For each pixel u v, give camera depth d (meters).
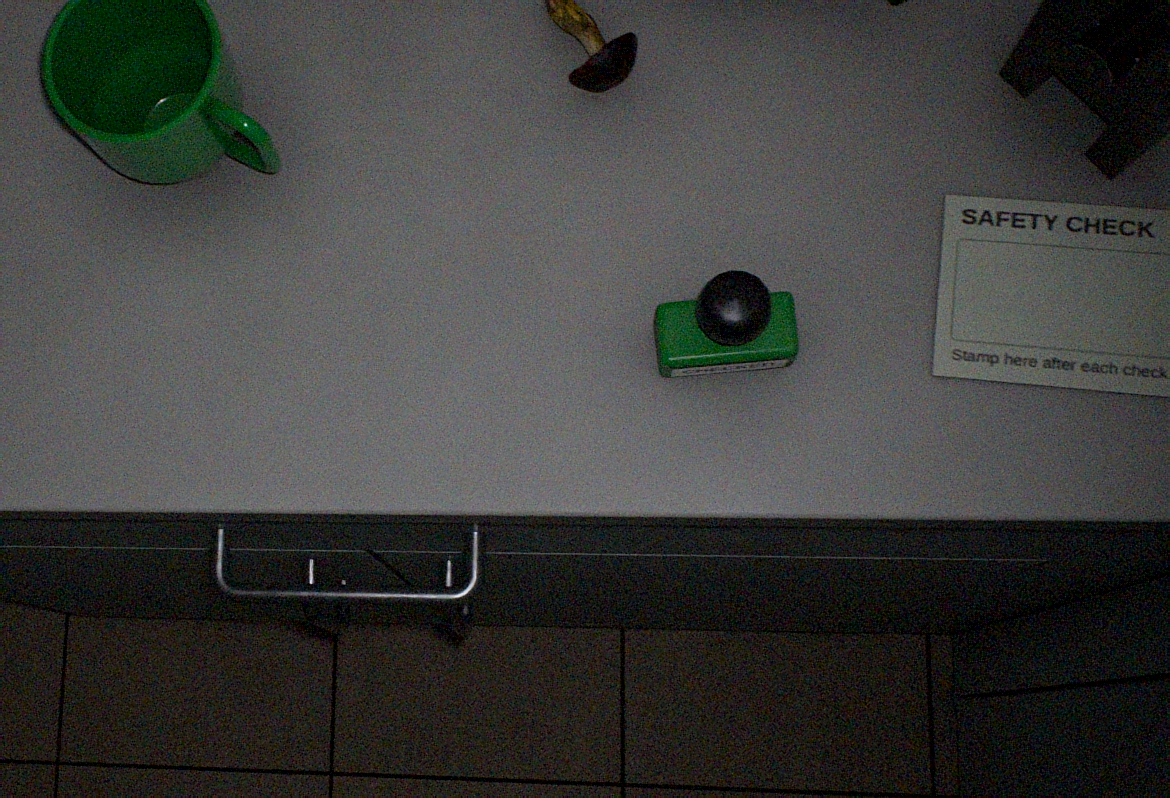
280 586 0.806
